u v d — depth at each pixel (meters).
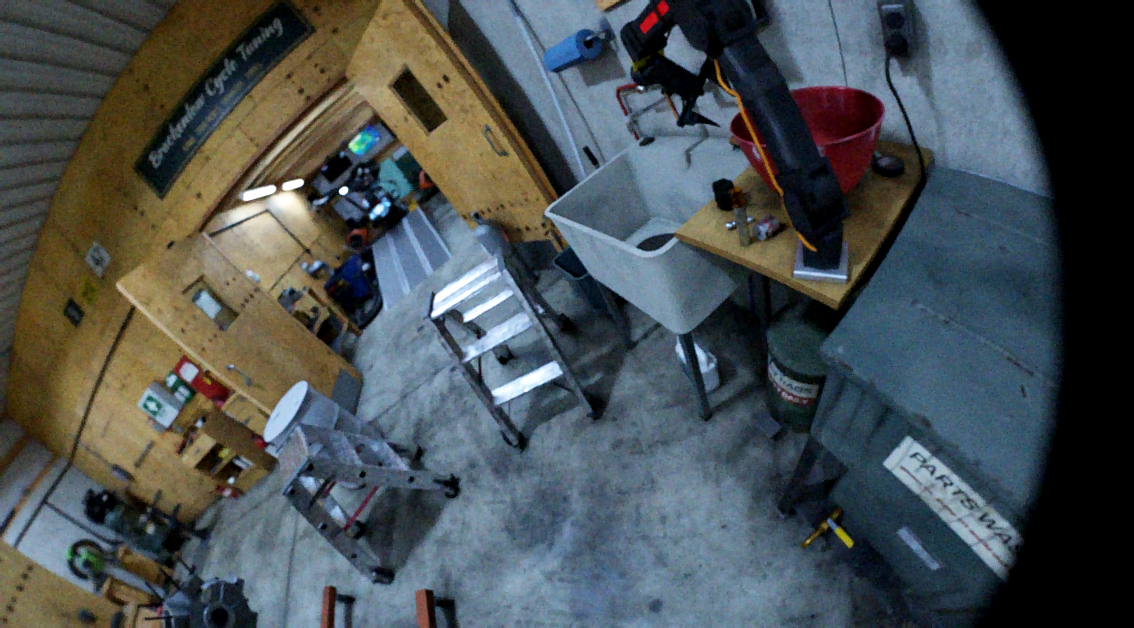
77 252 1.870
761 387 0.989
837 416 0.303
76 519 2.367
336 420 1.938
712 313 1.350
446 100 1.703
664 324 0.877
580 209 1.178
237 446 2.916
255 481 3.160
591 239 0.923
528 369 1.909
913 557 0.234
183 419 2.940
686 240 0.577
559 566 1.029
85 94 1.232
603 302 1.710
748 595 0.591
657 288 0.743
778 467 0.778
